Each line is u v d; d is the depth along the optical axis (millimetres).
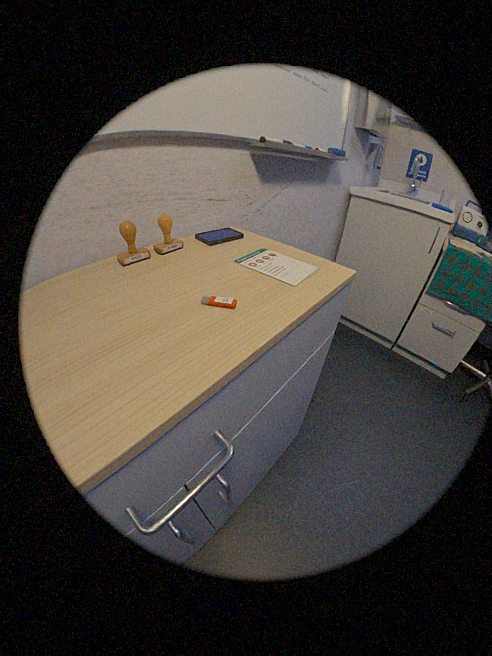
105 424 169
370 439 972
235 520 703
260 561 603
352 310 1501
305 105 640
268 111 553
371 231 1207
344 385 1213
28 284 327
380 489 799
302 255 500
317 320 396
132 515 185
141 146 385
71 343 235
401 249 1136
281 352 325
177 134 412
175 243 459
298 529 691
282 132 629
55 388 186
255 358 261
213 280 375
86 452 148
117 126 321
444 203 1266
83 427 163
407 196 1301
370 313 1418
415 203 974
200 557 594
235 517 711
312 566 589
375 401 1139
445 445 937
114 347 237
